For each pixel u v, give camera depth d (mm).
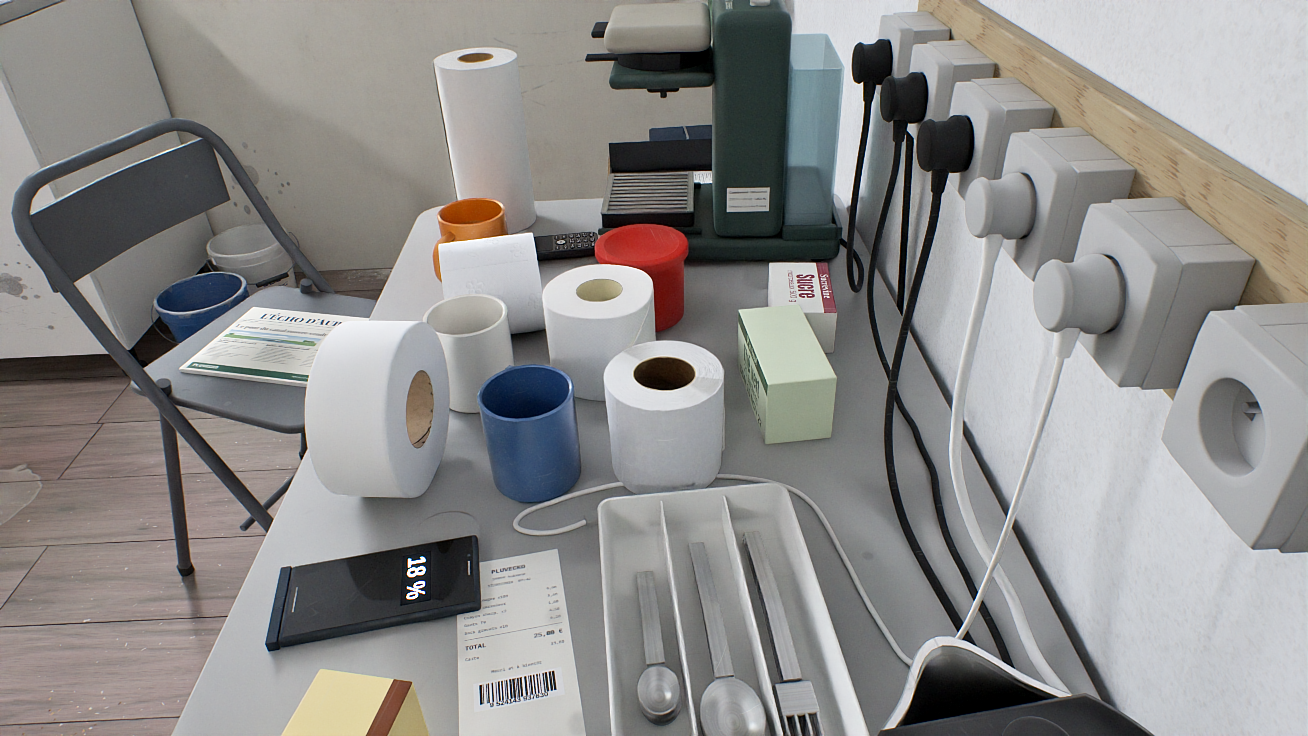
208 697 586
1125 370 424
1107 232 433
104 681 1454
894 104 699
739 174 1005
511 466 708
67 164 1289
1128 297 418
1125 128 493
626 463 724
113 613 1575
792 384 751
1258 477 333
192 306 2288
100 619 1565
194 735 563
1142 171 478
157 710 1403
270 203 2554
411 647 614
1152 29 493
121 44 2167
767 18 910
